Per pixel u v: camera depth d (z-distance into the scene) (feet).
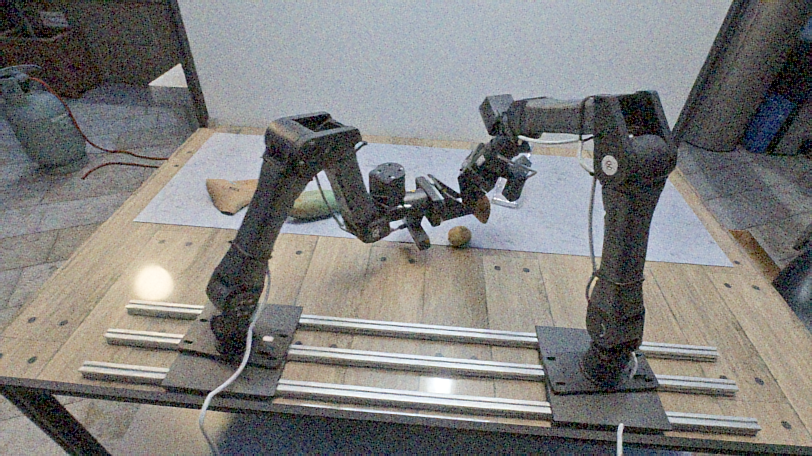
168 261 3.040
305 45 4.099
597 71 4.059
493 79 4.182
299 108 4.525
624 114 1.903
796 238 7.519
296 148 1.937
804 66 9.130
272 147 2.051
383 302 2.827
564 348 2.495
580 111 1.975
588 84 4.145
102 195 7.688
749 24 8.502
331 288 2.904
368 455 3.667
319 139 1.985
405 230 3.407
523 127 2.468
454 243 3.222
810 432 2.232
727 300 2.960
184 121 5.117
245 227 2.104
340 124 2.236
